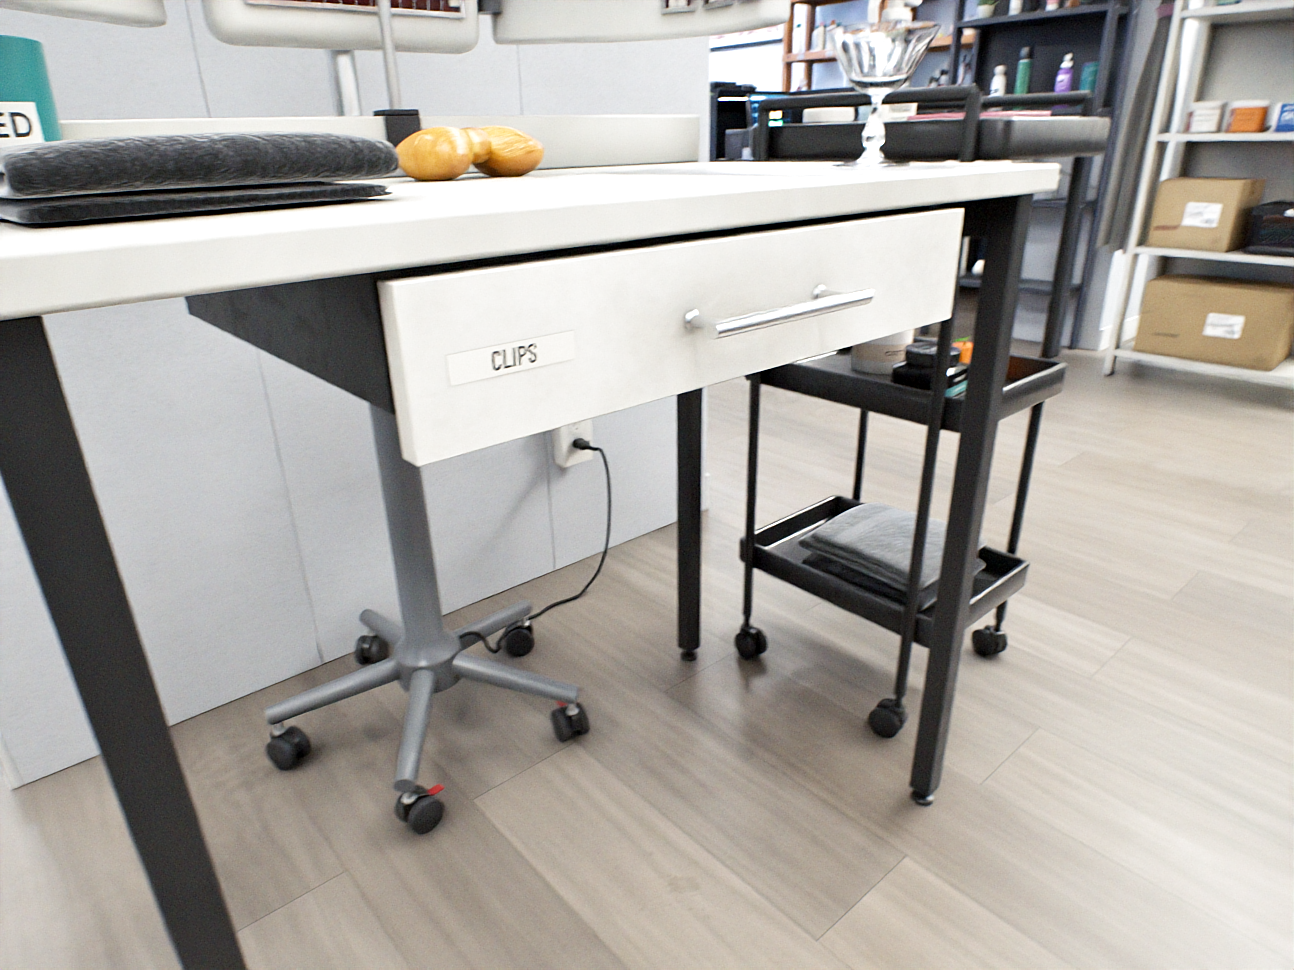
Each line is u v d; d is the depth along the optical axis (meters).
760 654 1.424
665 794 1.124
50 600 0.341
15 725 1.134
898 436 2.432
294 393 1.259
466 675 1.211
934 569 1.201
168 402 1.146
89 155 0.357
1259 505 1.926
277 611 1.343
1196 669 1.347
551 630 1.511
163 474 1.169
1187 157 2.877
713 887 0.981
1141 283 3.442
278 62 1.112
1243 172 2.766
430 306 0.396
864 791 1.118
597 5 0.981
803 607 1.562
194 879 0.420
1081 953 0.885
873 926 0.925
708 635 1.483
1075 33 3.047
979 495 0.907
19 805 1.128
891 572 1.220
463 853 1.038
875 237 0.614
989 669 1.365
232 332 0.617
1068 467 2.175
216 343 1.165
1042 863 0.997
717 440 2.439
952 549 0.943
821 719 1.260
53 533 0.334
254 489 1.261
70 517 0.337
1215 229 2.617
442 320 0.402
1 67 0.553
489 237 0.409
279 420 1.255
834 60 5.595
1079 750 1.179
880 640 1.453
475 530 1.557
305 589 1.365
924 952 0.893
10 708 1.124
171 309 1.115
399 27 0.876
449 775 1.168
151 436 1.144
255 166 0.407
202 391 1.171
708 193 0.496
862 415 1.458
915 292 0.671
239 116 1.100
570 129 0.981
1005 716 1.253
